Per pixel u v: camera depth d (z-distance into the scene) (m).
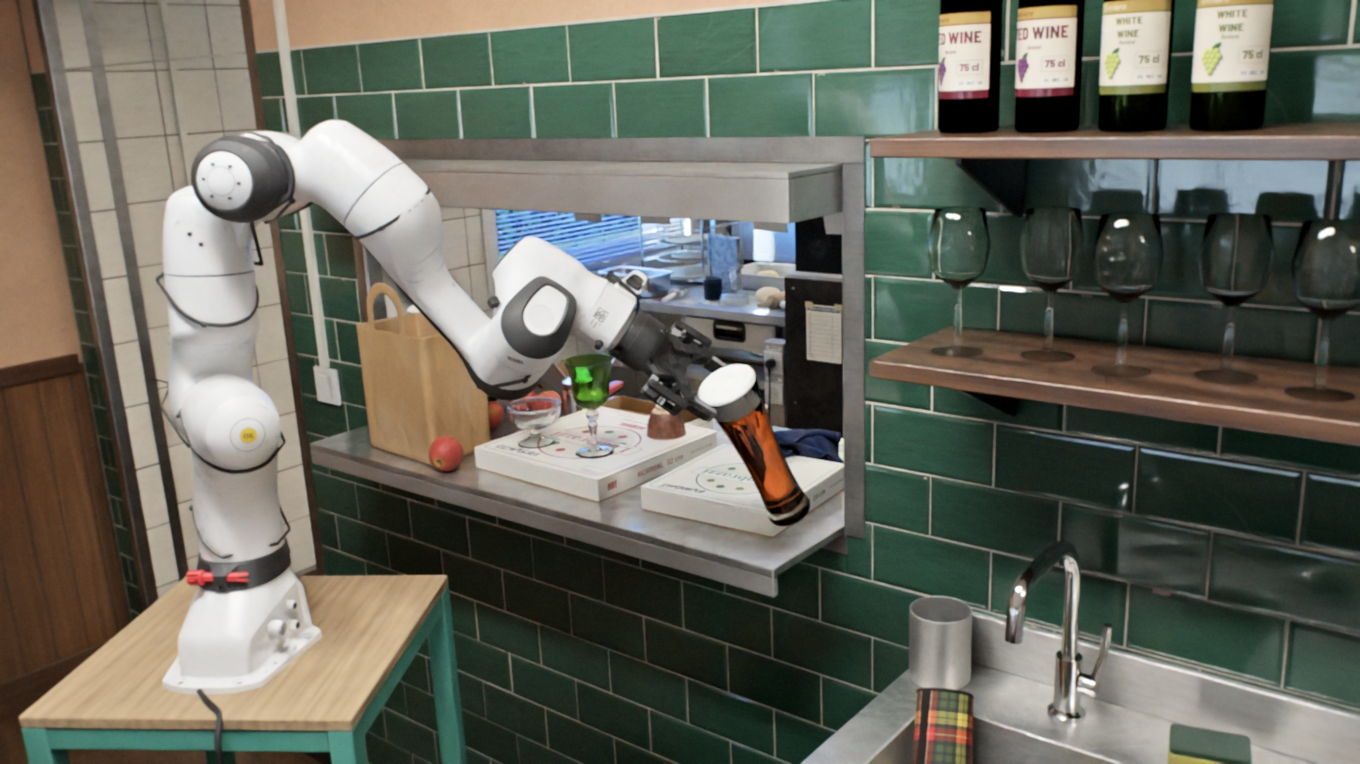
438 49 2.187
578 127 2.008
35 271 3.369
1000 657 1.703
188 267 1.433
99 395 3.492
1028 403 1.598
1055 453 1.590
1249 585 1.466
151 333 3.663
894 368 1.443
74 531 3.553
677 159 1.884
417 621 1.651
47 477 3.469
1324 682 1.435
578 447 2.173
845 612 1.885
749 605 2.015
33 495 3.443
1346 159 1.083
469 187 2.013
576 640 2.336
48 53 3.185
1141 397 1.256
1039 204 1.522
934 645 1.642
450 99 2.198
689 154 1.866
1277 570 1.440
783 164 1.731
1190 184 1.399
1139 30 1.240
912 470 1.743
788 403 4.340
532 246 1.471
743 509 1.834
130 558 3.633
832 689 1.940
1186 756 1.438
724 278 4.877
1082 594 1.613
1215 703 1.514
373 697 1.472
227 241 1.446
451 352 2.225
